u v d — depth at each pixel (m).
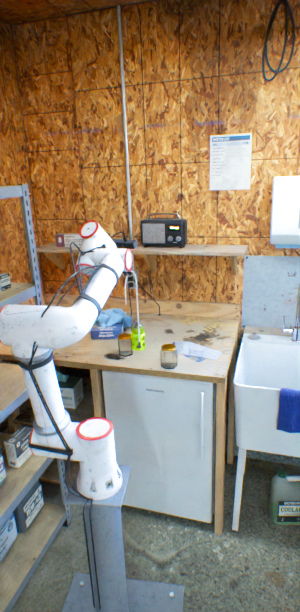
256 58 1.937
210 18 1.940
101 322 2.192
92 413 2.202
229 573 1.805
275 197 1.987
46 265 2.650
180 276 2.401
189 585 1.760
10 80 2.248
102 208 2.409
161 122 2.156
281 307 2.278
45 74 2.257
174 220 2.165
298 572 1.797
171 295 2.457
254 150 2.067
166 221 2.175
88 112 2.253
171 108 2.120
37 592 1.756
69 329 1.035
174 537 1.995
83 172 2.373
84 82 2.208
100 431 1.225
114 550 1.340
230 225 2.222
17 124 2.330
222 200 2.192
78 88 2.227
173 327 2.271
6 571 1.749
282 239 2.057
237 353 2.451
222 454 1.844
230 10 1.906
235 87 2.002
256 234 2.196
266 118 2.005
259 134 2.037
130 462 2.040
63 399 2.251
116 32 2.081
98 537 1.307
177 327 2.269
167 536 2.002
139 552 1.923
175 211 2.286
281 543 1.940
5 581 1.706
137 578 1.800
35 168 2.455
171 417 1.879
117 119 2.219
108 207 2.396
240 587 1.743
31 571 1.765
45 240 2.593
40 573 1.840
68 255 2.578
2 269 2.275
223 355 1.900
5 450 1.908
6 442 1.759
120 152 2.272
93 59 2.156
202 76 2.029
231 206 2.188
